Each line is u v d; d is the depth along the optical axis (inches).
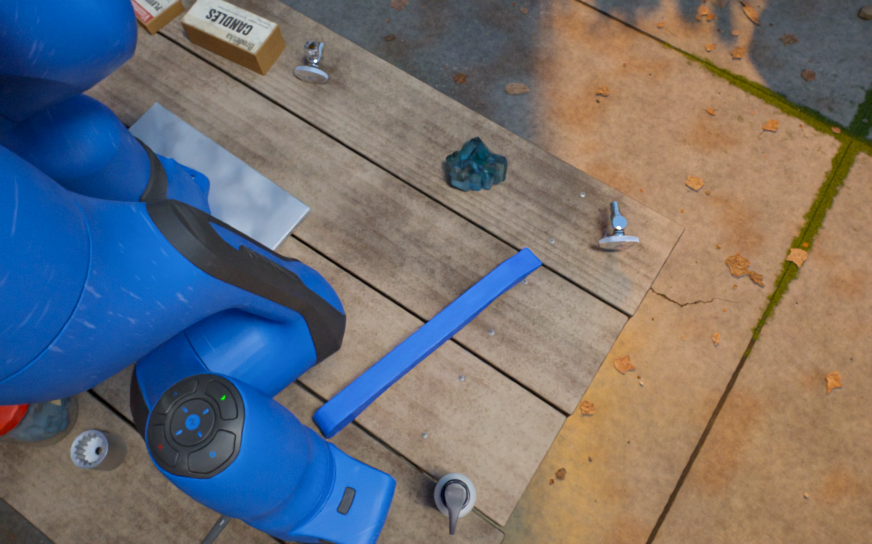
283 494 18.02
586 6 76.33
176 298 13.36
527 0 76.81
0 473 28.30
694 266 64.57
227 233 15.78
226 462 16.09
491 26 75.57
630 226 31.91
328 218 32.39
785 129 69.94
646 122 70.57
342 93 35.01
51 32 17.73
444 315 29.08
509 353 29.76
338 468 20.67
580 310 30.43
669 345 61.78
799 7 75.77
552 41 74.64
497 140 33.81
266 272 16.26
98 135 23.36
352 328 30.32
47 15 17.52
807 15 75.33
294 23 36.73
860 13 74.75
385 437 28.53
